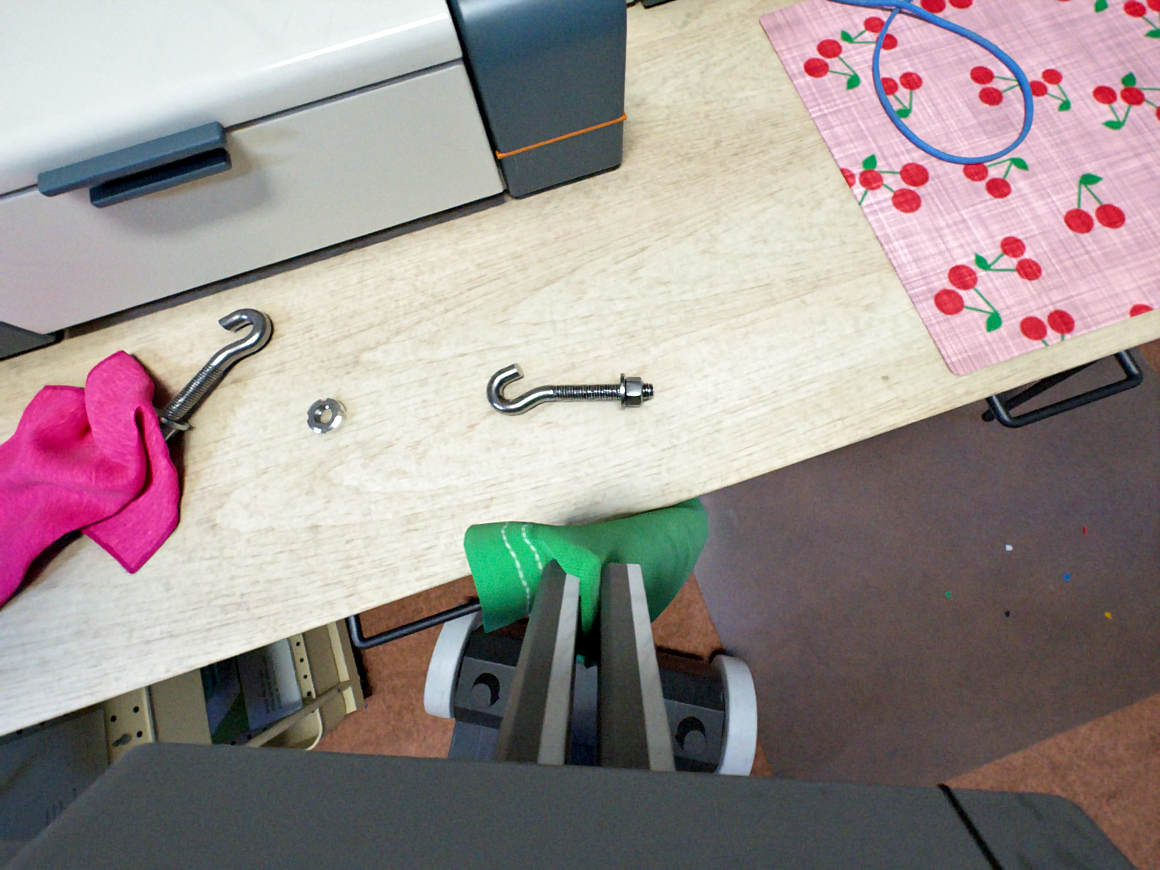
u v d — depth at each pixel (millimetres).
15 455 332
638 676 70
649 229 373
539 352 352
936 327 344
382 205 337
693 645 978
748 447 330
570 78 293
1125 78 388
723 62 408
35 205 259
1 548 318
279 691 882
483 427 341
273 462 340
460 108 286
